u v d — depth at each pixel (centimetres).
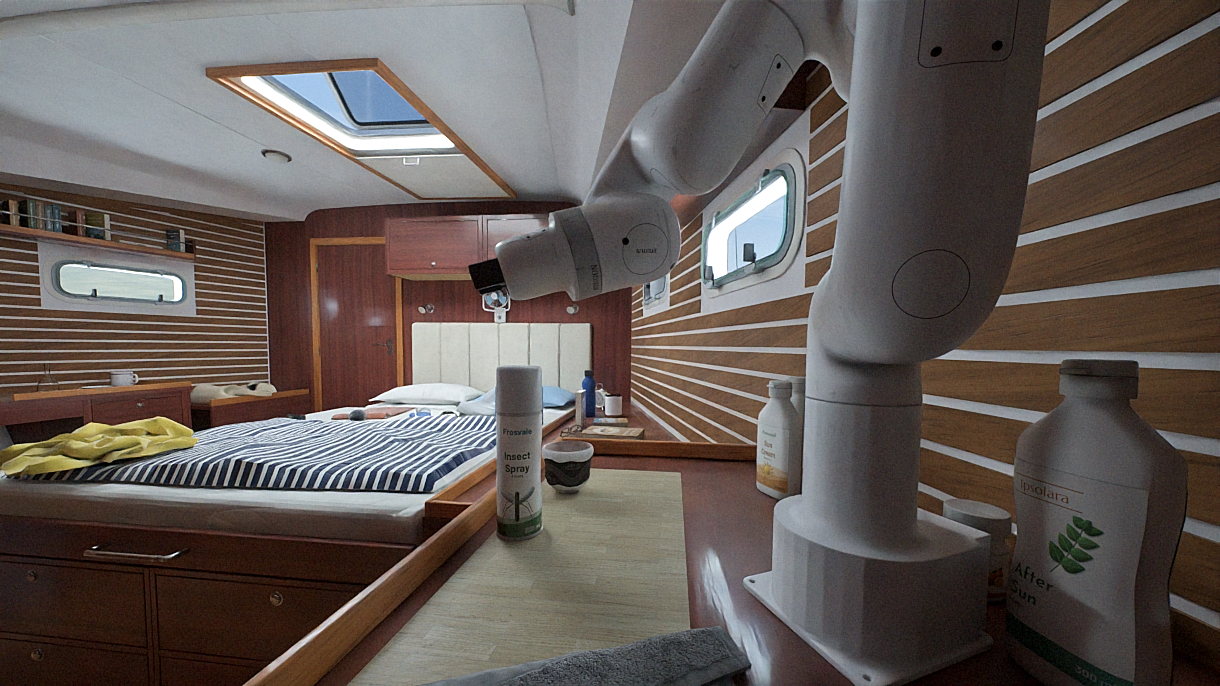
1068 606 24.9
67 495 103.6
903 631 27.1
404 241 272.4
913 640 27.2
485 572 38.4
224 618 96.0
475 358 294.4
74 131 194.2
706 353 134.6
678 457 79.2
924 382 53.3
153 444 117.8
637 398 259.5
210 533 95.5
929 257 19.3
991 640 29.6
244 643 95.7
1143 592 22.5
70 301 229.9
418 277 287.0
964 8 18.3
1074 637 24.5
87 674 101.6
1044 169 39.3
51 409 194.2
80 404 203.7
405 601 34.2
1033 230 40.0
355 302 307.8
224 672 96.8
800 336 81.3
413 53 142.0
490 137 199.1
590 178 208.0
